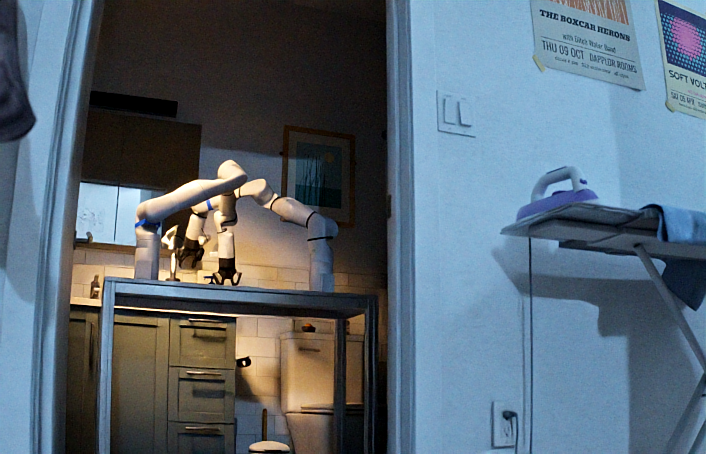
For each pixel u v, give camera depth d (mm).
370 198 4347
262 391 3864
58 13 1634
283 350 3864
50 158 1582
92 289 3519
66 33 1633
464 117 2008
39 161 1555
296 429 3629
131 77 3945
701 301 2184
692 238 1664
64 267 1929
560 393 1964
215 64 4150
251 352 3886
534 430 1910
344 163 4317
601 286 2093
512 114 2093
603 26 2325
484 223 1979
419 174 1913
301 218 3156
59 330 1840
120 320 3177
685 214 1682
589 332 2043
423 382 1798
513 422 1868
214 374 3245
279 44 4330
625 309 2112
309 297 2790
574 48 2247
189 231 3493
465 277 1922
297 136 4239
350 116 4409
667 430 2092
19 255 1499
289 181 4164
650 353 2120
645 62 2373
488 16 2139
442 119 1989
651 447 2055
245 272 3965
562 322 2013
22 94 1133
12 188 1536
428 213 1899
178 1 4141
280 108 4247
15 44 1166
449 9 2088
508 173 2043
